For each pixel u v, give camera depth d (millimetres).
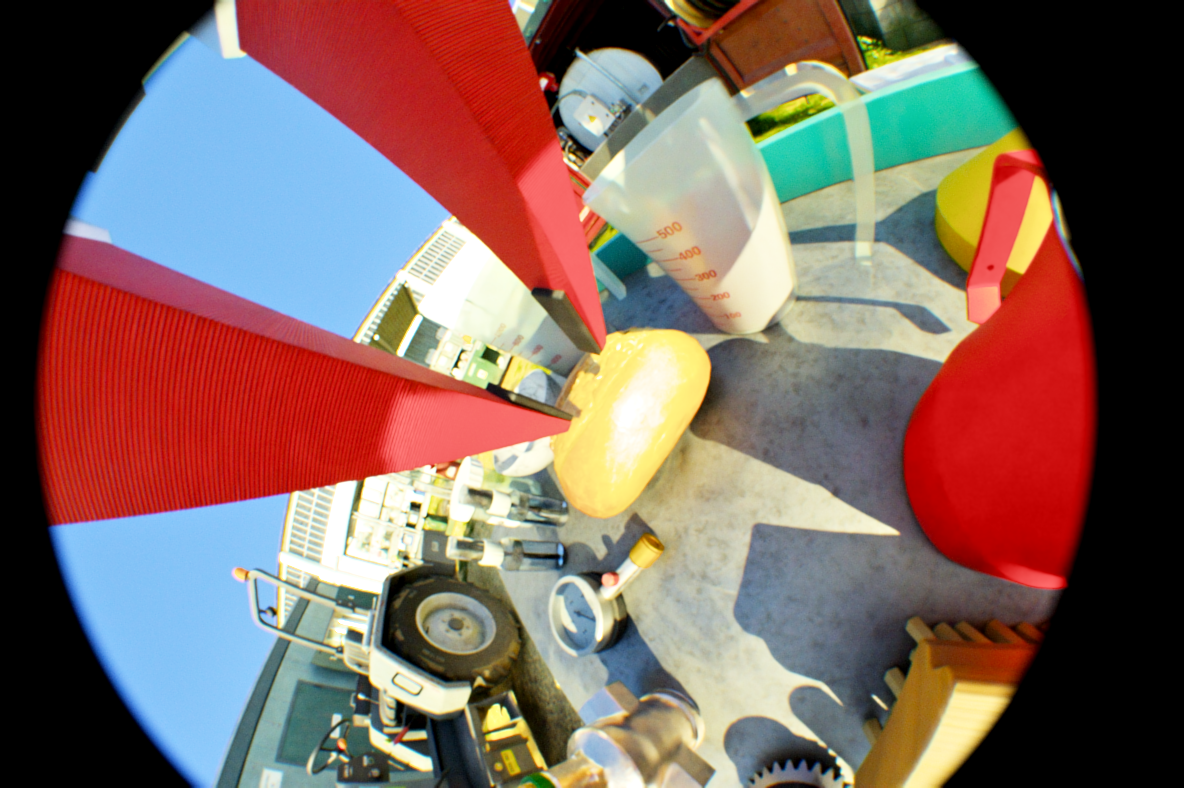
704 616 84
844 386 70
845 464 61
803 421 85
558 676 125
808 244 95
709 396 142
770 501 87
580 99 1680
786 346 104
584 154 2510
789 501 79
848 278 70
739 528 94
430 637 898
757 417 109
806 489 74
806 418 84
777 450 93
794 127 55
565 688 113
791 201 107
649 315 231
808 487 73
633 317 255
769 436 100
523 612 199
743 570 82
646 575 124
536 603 191
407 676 527
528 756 356
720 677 57
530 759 342
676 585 106
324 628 1513
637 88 1350
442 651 780
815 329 89
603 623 106
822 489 67
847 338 71
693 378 110
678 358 111
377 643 593
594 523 183
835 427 70
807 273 96
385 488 3381
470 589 1425
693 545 111
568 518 212
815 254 90
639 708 58
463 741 415
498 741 405
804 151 64
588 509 136
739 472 107
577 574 157
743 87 631
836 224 74
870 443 53
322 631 1446
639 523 148
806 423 84
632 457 109
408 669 550
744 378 124
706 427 136
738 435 116
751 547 85
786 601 58
